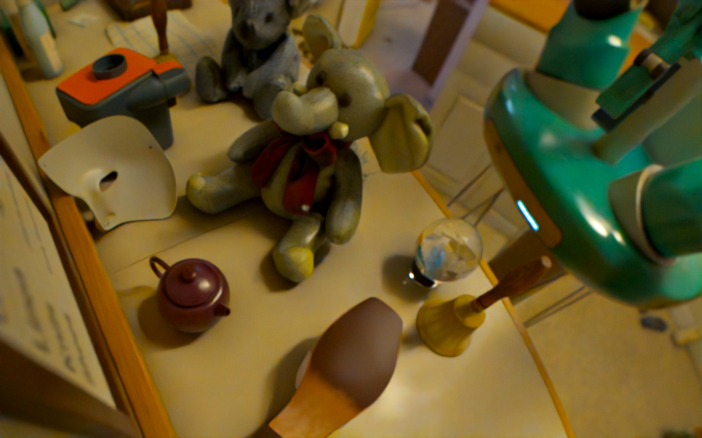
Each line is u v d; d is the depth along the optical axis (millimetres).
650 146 250
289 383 380
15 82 438
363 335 301
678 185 177
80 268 363
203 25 475
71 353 172
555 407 318
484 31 586
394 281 370
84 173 383
